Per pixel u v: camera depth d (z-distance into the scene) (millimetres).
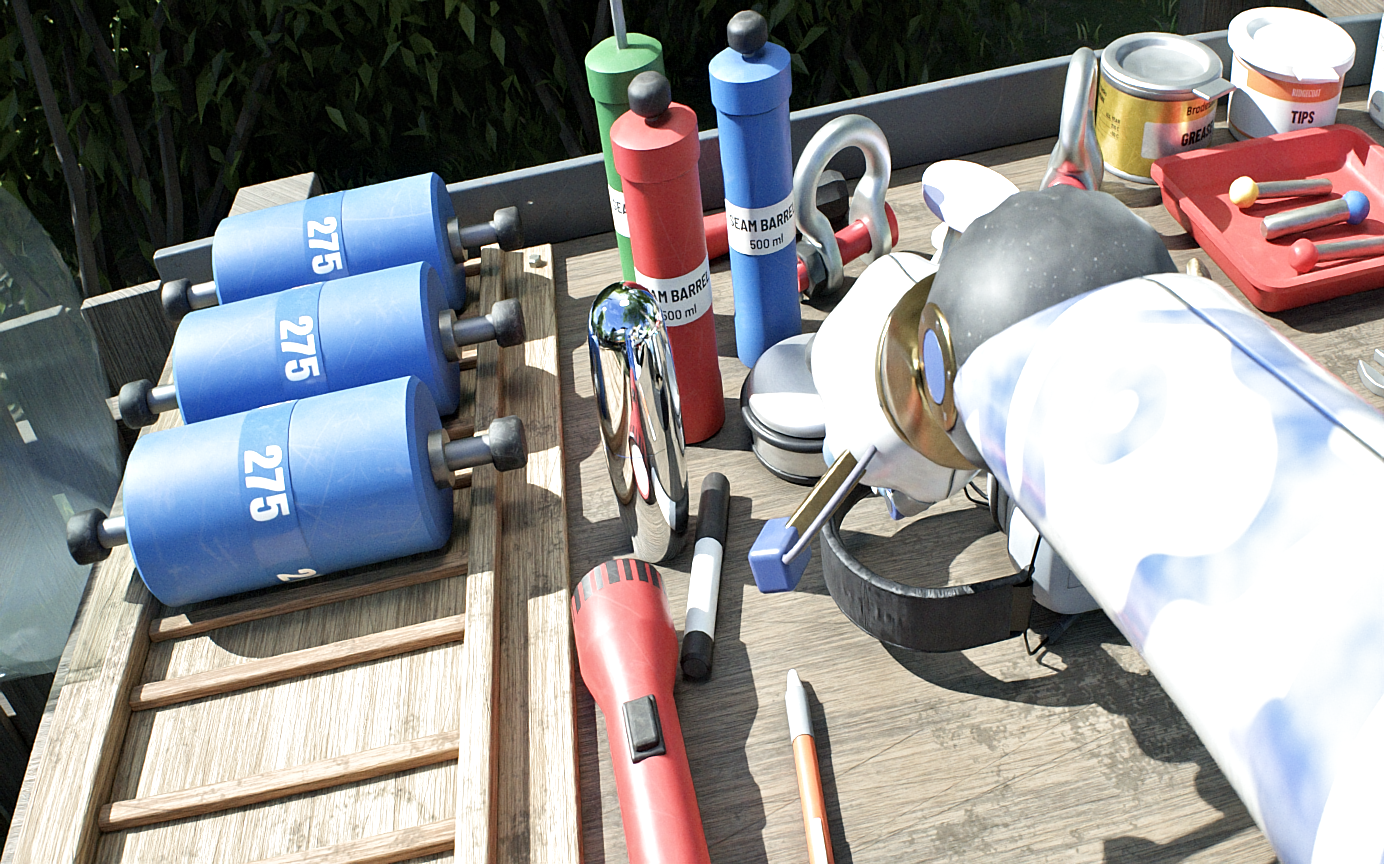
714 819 529
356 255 794
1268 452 180
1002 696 557
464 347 825
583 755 565
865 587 546
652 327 565
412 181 814
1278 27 896
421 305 704
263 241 794
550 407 758
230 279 791
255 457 609
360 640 615
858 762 541
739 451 717
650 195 624
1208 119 854
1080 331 235
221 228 804
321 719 590
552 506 685
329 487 607
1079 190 282
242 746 584
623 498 624
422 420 639
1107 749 527
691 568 648
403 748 559
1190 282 234
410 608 639
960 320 280
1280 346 206
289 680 613
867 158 795
